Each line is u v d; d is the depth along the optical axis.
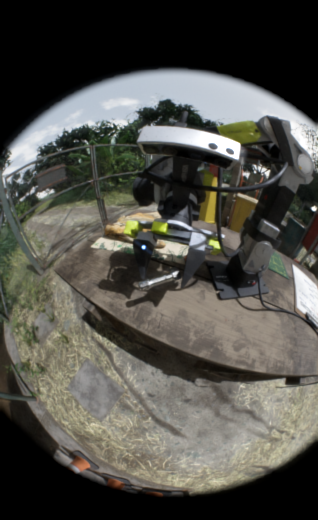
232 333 0.223
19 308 0.829
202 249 0.168
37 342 0.678
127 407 0.554
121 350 0.858
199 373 0.779
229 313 0.253
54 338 0.781
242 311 0.256
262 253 0.202
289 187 0.095
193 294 0.281
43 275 1.275
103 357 0.794
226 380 0.726
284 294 0.294
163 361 0.836
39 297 1.031
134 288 0.282
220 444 0.305
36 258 1.097
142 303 0.259
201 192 0.168
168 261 0.347
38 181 0.539
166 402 0.618
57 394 0.429
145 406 0.582
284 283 0.326
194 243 0.173
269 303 0.275
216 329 0.229
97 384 0.627
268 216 0.151
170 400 0.631
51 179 0.717
